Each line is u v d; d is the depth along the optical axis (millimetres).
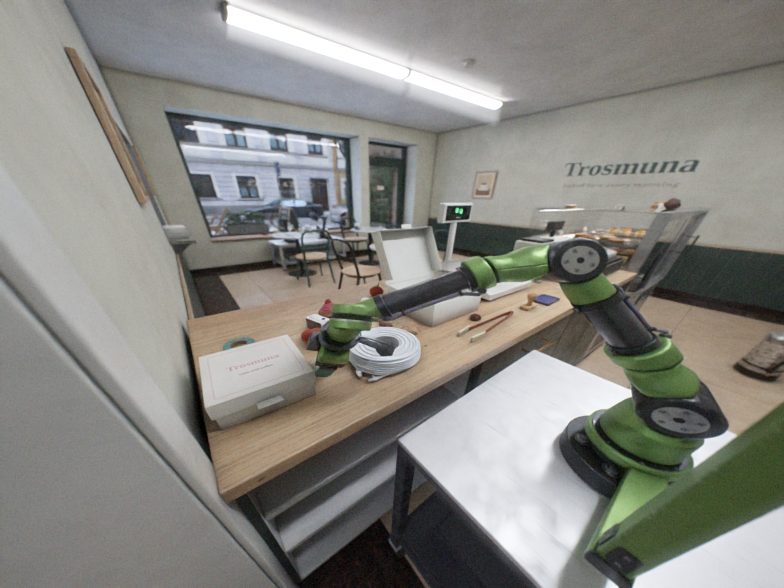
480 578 624
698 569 341
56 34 744
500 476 450
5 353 156
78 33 1707
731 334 2309
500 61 2309
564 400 620
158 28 1916
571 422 514
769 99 2334
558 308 926
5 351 156
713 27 1807
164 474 258
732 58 2200
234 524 364
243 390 426
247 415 445
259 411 456
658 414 360
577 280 333
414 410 782
